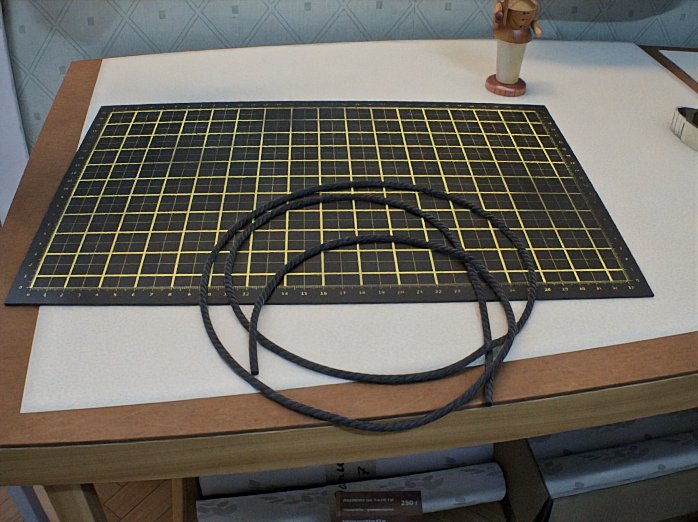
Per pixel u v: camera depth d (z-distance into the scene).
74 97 0.717
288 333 0.453
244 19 0.850
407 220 0.552
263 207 0.550
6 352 0.425
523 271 0.508
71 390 0.404
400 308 0.476
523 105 0.726
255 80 0.753
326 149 0.633
